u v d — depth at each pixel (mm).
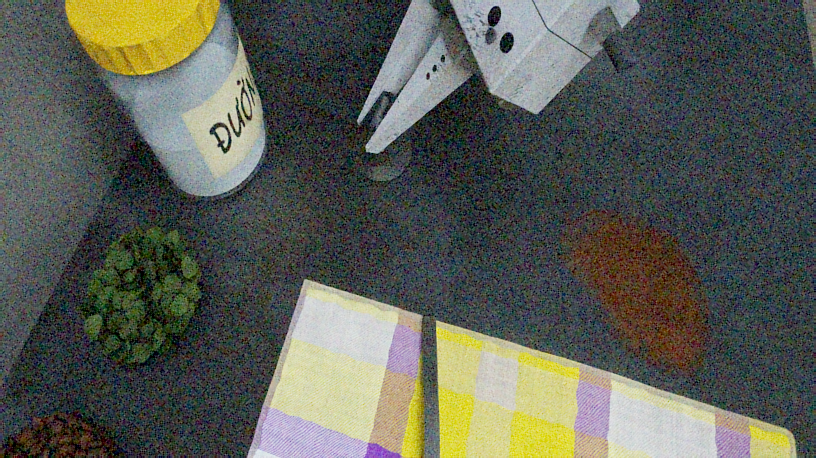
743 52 387
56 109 292
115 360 281
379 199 335
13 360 293
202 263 316
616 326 295
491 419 272
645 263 312
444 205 332
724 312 298
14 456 248
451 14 265
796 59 384
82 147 316
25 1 261
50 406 279
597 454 262
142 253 309
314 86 378
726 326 294
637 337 292
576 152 349
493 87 232
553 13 208
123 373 287
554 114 364
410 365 285
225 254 319
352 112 367
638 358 287
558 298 303
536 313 299
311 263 315
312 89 377
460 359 287
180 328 290
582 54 238
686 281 306
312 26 406
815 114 361
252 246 321
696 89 372
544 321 297
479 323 297
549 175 341
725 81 375
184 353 291
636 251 315
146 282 304
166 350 292
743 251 315
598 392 276
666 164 344
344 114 366
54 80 287
